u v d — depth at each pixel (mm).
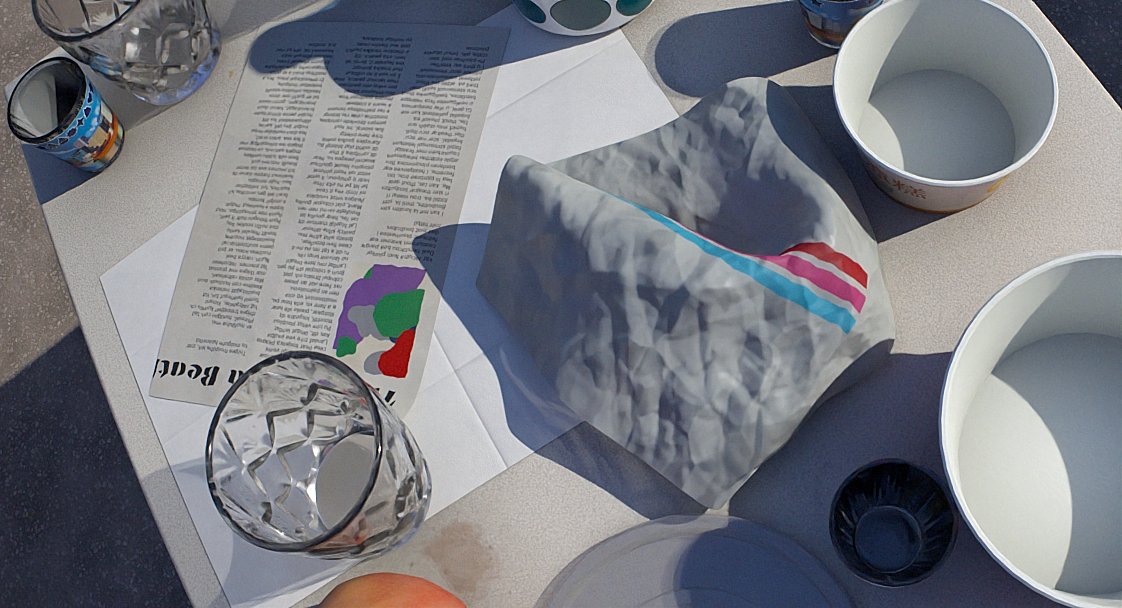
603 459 521
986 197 538
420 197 550
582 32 559
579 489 518
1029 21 566
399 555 513
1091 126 552
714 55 564
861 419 522
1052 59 561
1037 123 512
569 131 556
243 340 536
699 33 567
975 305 533
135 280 546
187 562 514
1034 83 514
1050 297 487
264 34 576
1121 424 514
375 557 513
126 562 1077
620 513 515
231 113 565
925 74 554
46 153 567
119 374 536
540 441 522
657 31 568
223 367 533
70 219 556
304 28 575
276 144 560
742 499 516
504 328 535
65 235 554
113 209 557
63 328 1137
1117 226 541
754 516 514
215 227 550
